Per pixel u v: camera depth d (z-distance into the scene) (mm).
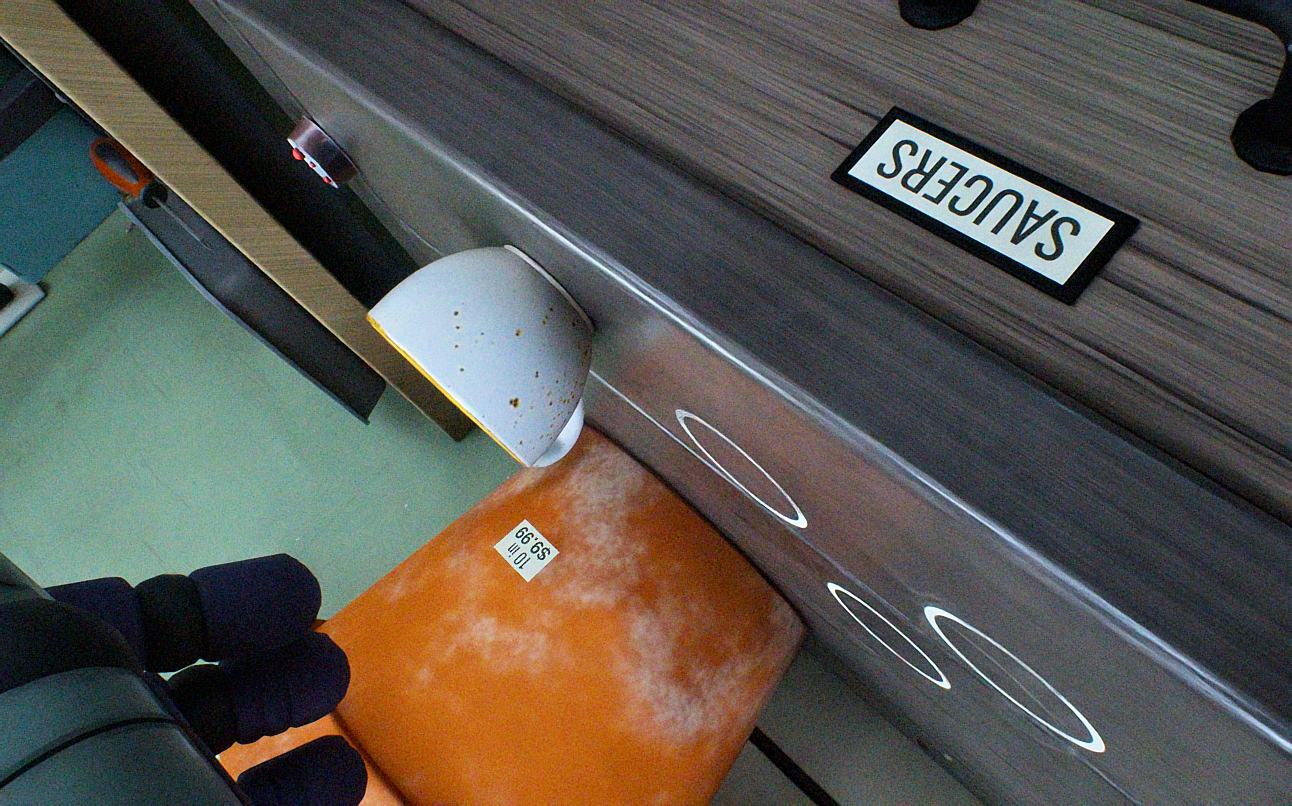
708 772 487
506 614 460
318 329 758
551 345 277
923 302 231
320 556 851
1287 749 156
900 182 250
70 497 965
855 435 199
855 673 550
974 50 265
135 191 636
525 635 454
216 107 580
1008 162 244
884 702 558
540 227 251
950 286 231
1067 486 182
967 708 351
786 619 500
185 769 85
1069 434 186
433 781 428
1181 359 212
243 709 151
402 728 439
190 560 889
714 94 285
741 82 284
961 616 245
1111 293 223
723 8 299
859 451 199
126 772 81
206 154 564
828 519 271
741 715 494
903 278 236
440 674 449
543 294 280
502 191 258
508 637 455
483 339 267
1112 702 205
